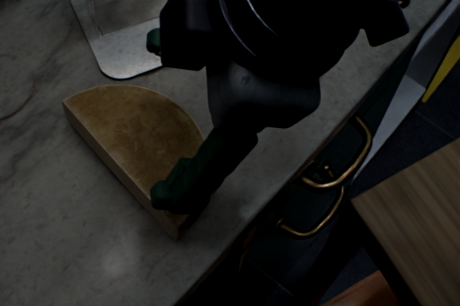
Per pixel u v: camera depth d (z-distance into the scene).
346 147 0.758
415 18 0.536
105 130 0.435
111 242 0.426
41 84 0.489
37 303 0.402
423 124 1.498
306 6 0.226
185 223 0.411
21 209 0.435
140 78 0.494
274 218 0.650
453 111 1.520
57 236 0.427
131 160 0.424
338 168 0.820
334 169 0.794
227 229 0.433
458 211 0.566
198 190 0.333
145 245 0.426
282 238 0.804
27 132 0.467
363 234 0.576
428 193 0.575
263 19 0.237
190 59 0.275
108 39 0.508
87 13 0.522
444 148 0.600
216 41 0.261
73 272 0.414
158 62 0.498
